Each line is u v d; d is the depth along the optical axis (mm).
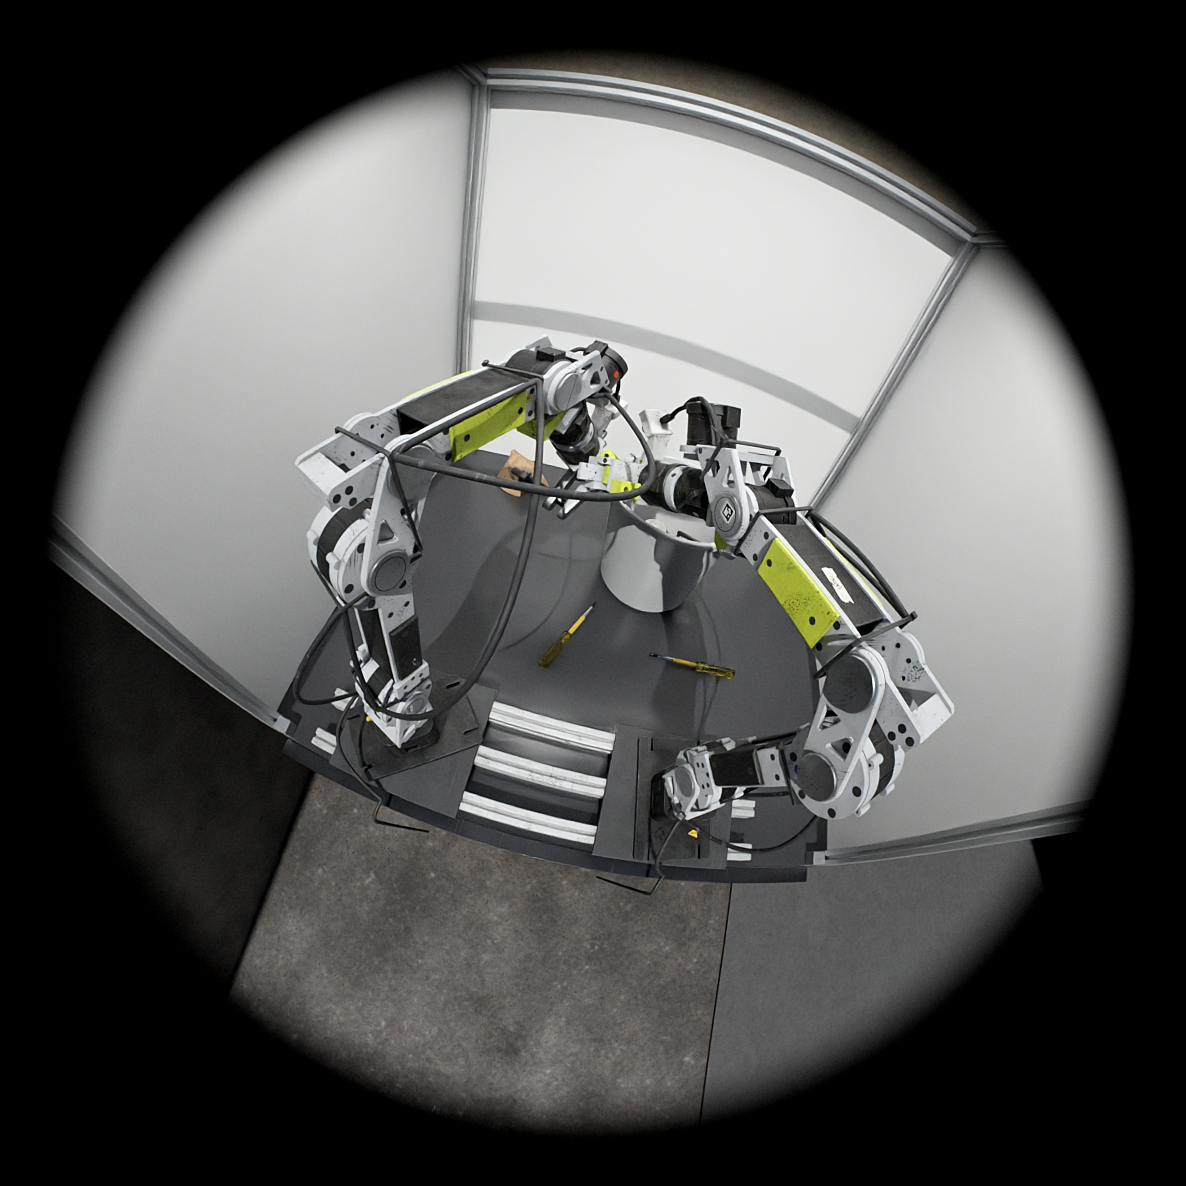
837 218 423
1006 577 336
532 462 1002
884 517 660
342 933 764
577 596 811
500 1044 649
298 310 324
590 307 714
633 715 668
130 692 390
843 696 209
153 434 209
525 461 967
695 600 867
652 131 383
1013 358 315
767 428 853
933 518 507
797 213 442
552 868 1089
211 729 607
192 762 541
